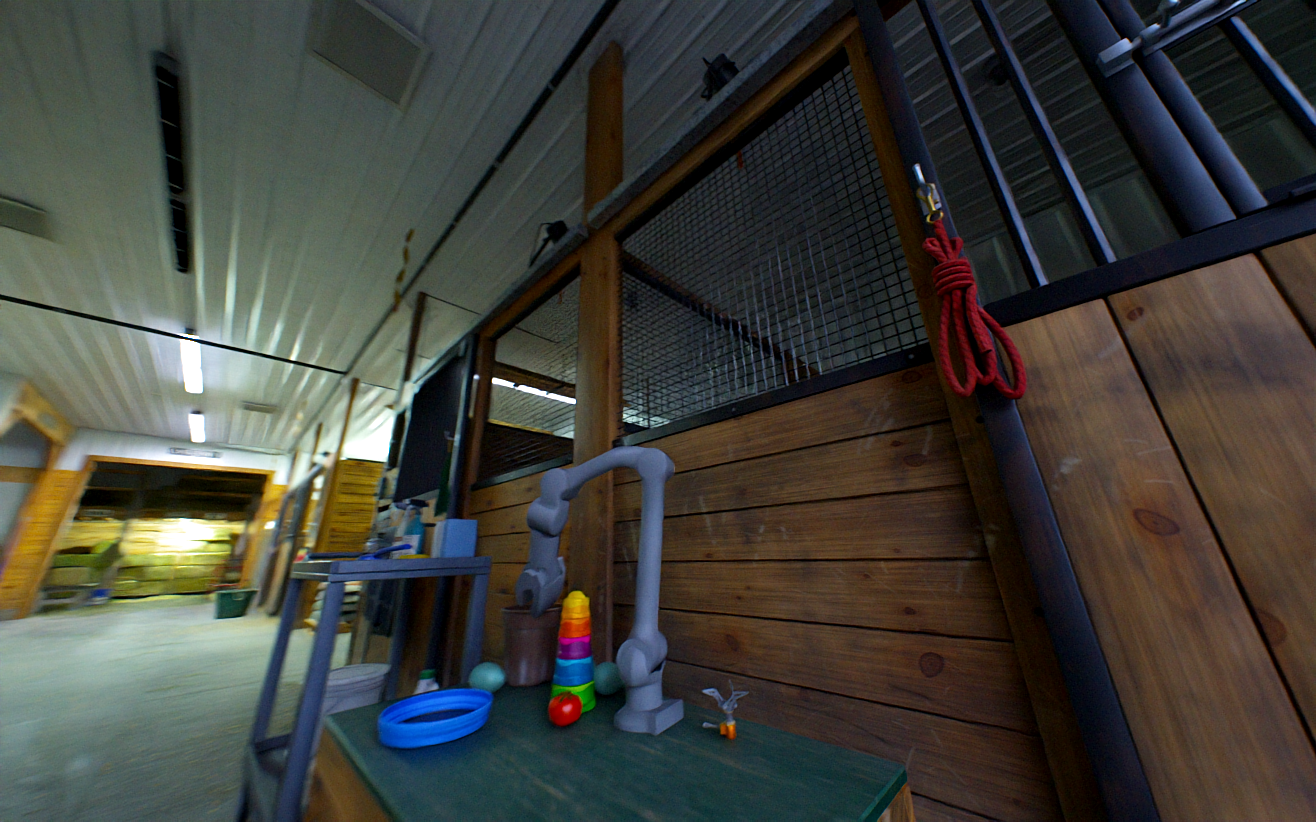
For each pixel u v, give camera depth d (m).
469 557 1.414
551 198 3.480
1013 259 3.841
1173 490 0.569
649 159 1.687
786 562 1.015
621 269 1.915
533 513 0.888
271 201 3.417
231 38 2.358
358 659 3.272
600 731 0.693
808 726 0.899
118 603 10.526
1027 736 0.671
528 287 2.403
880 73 1.029
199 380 6.682
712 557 1.167
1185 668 0.530
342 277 4.364
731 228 3.864
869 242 4.093
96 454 8.779
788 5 2.289
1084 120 2.968
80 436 8.683
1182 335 0.594
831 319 4.992
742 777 0.540
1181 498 0.563
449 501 2.384
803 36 1.263
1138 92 0.681
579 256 2.101
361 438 10.097
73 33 2.303
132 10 2.224
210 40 2.363
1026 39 2.477
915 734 0.769
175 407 7.781
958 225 3.899
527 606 1.112
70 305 4.690
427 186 3.332
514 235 3.842
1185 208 0.615
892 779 0.526
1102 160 3.271
